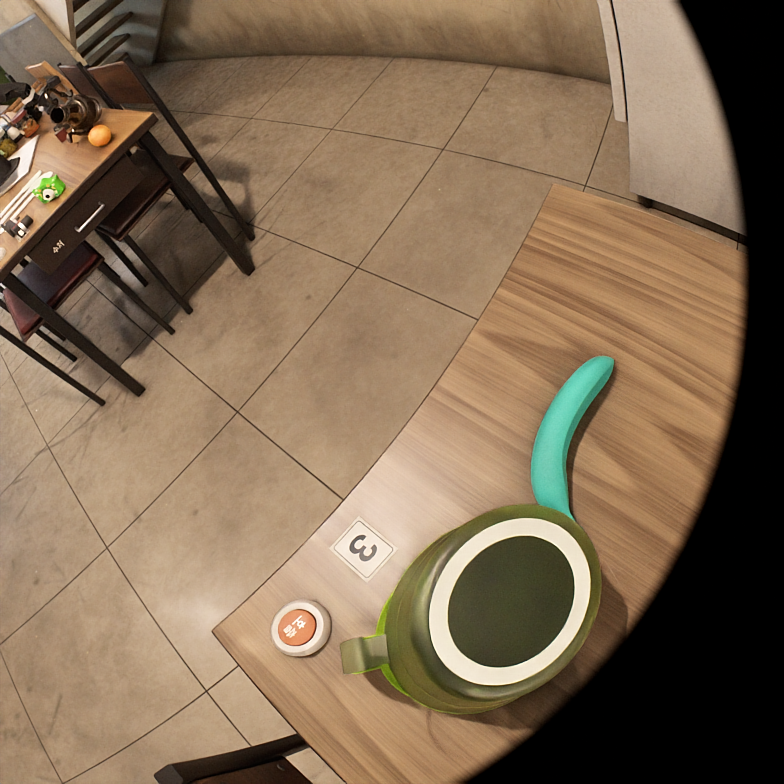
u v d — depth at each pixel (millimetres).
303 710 353
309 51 2760
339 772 283
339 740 310
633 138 892
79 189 1472
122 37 4137
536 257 509
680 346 321
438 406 491
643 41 676
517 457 398
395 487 465
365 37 2313
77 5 2972
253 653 426
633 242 420
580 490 332
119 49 4564
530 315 476
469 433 449
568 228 496
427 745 261
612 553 271
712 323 298
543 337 451
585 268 454
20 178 1856
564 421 356
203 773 270
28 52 3346
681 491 249
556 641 186
